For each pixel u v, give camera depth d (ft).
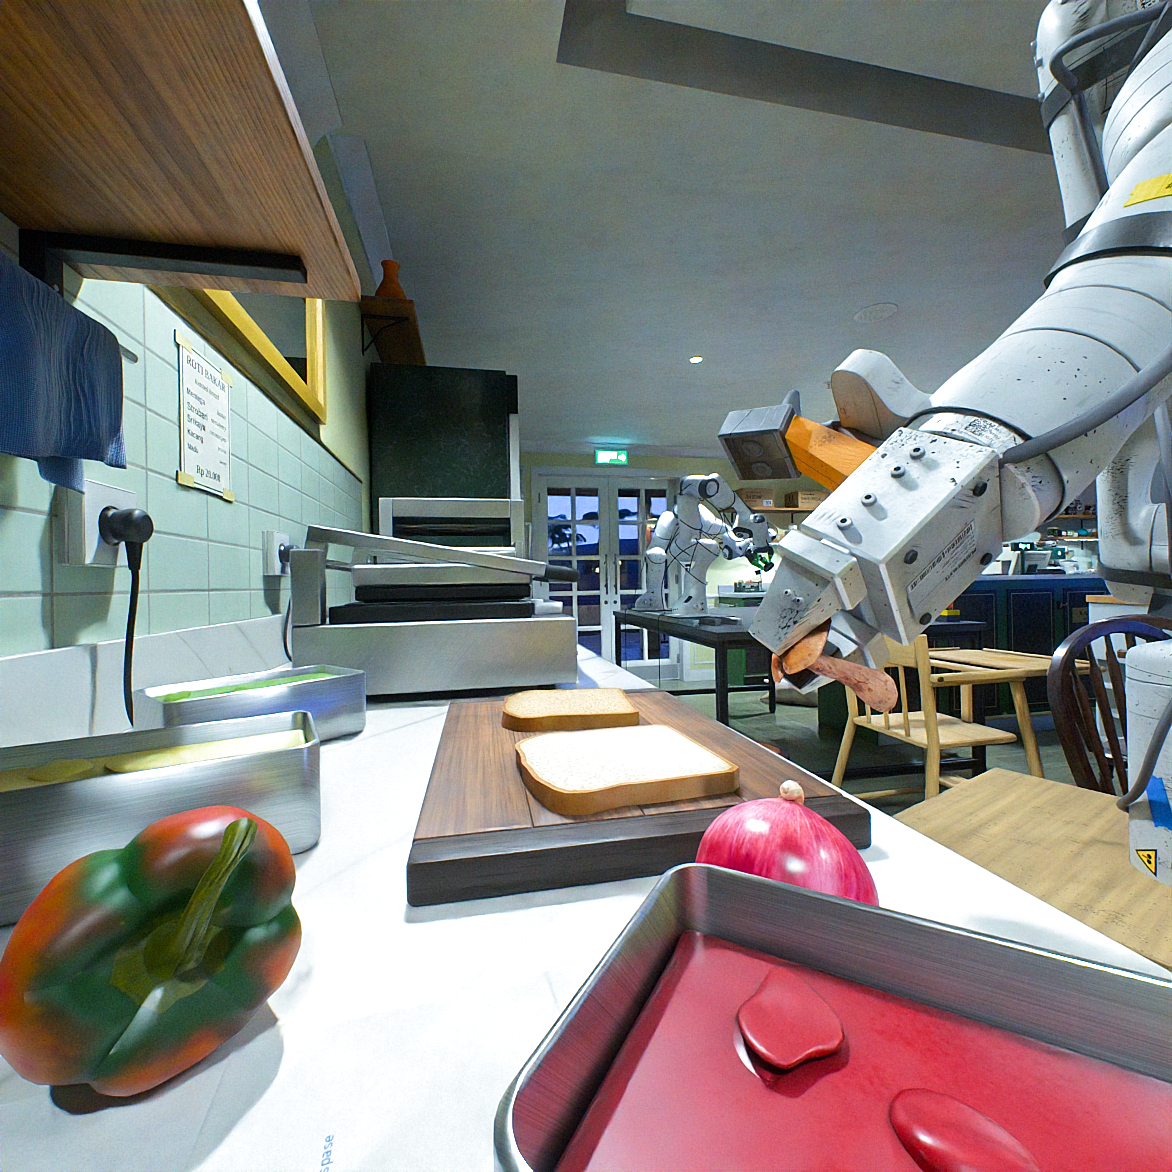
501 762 1.253
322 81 4.024
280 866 0.584
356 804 1.201
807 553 0.715
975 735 5.296
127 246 1.576
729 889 0.519
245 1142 0.468
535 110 4.358
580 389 12.437
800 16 3.658
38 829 0.792
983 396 0.721
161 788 0.867
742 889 0.513
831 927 0.474
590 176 5.924
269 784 0.946
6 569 1.463
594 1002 0.377
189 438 2.413
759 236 7.013
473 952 0.710
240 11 0.963
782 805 0.681
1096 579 11.913
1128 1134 0.325
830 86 4.442
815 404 13.819
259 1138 0.471
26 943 0.462
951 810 1.970
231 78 1.089
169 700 1.497
